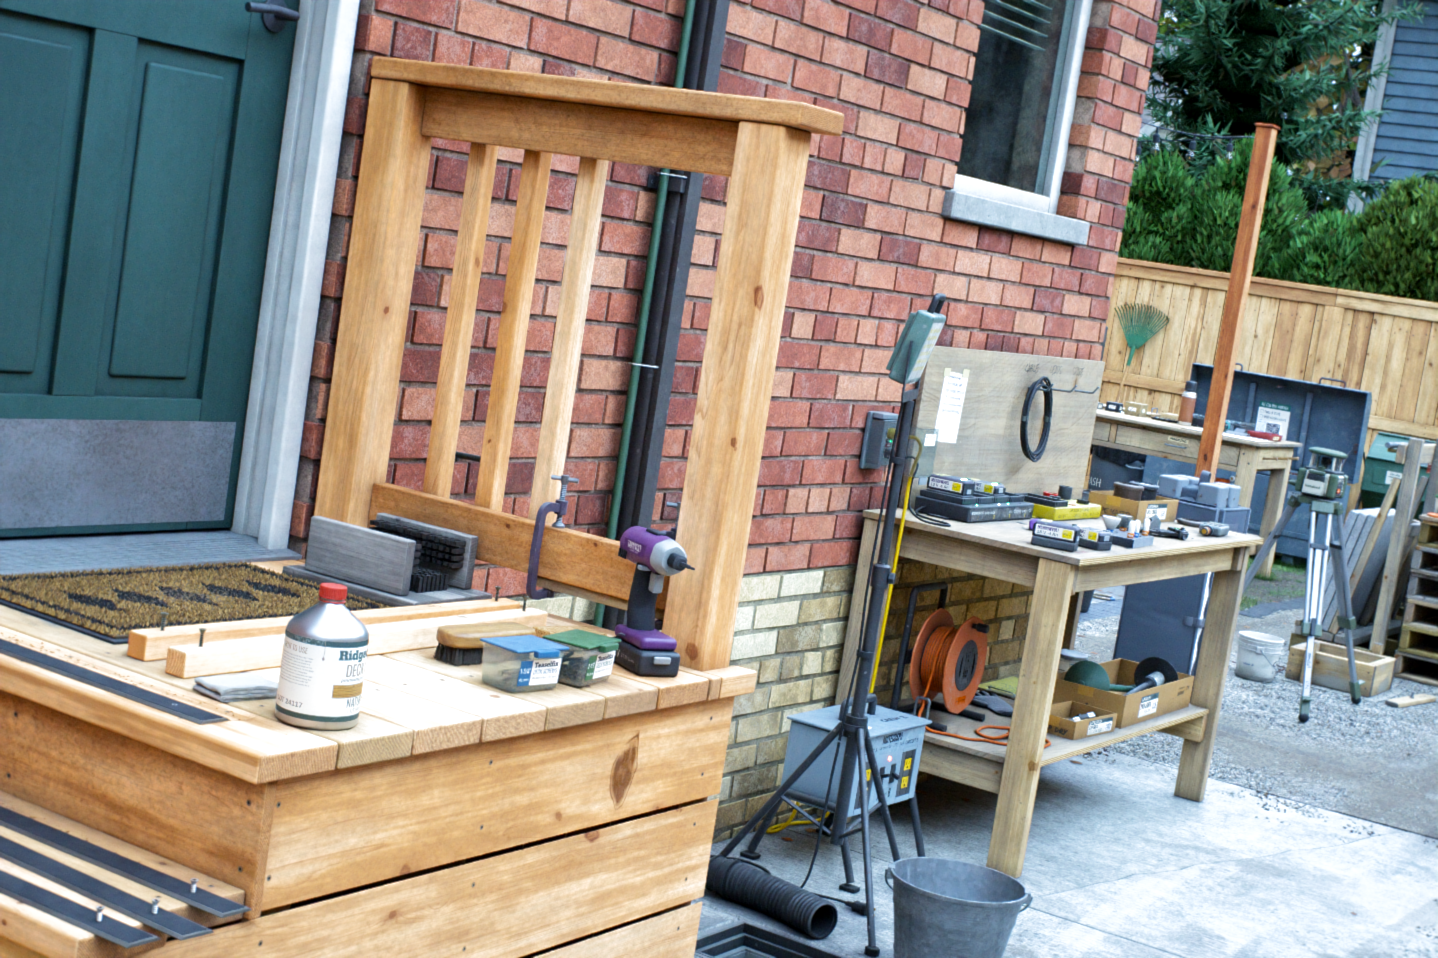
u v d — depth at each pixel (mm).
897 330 5692
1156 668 6540
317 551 3644
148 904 2459
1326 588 9978
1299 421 14296
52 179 3428
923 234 5705
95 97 3463
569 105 3610
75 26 3418
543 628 3418
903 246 5620
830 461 5509
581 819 3175
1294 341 15329
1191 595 7718
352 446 3821
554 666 3098
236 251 3791
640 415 4659
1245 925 5354
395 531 3770
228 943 2571
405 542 3544
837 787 5164
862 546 5687
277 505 3846
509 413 3761
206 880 2587
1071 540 5444
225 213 3753
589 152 3589
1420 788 7363
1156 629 7793
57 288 3489
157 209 3626
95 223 3513
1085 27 6488
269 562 3785
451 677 3105
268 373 3870
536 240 3732
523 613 3472
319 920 2707
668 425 4847
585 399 4545
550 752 3072
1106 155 6651
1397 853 6364
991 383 6166
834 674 5763
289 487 3864
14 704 2805
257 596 3408
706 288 4859
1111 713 6040
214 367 3800
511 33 4108
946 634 5744
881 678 6006
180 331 3724
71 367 3528
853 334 5483
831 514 5583
